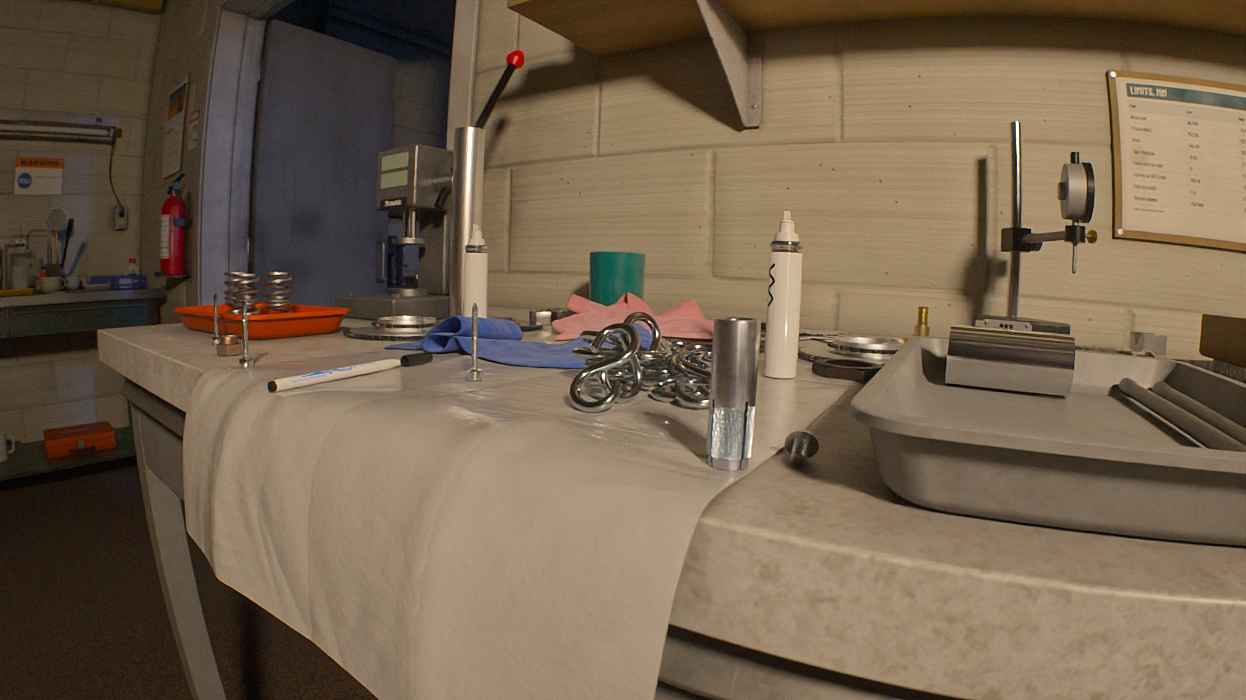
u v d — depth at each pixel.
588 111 0.983
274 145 2.115
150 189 2.341
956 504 0.149
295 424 0.253
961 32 0.658
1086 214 0.452
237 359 0.389
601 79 0.963
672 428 0.249
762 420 0.267
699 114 0.878
